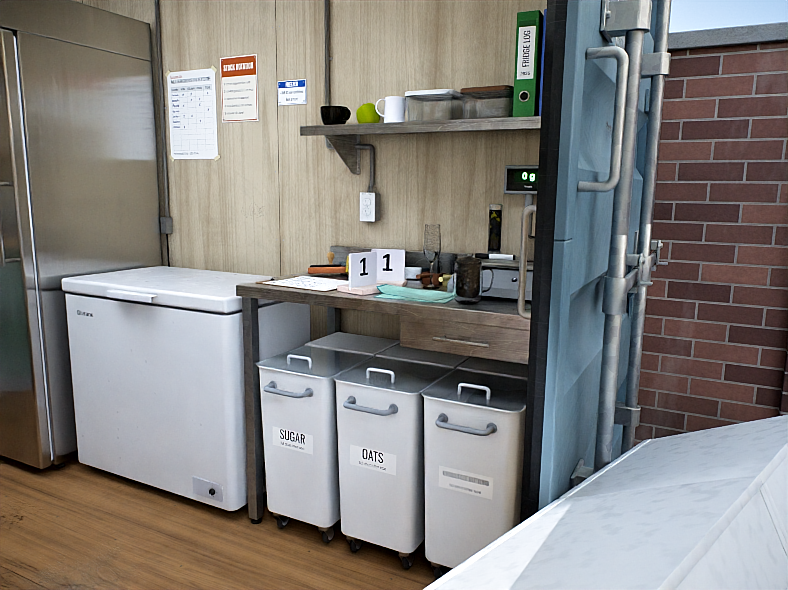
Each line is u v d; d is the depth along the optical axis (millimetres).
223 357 2181
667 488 955
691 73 2246
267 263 2800
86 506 2383
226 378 2194
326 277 2312
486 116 2233
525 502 1120
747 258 2251
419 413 1877
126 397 2456
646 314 2440
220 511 2360
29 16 2378
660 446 1268
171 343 2291
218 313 2191
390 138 2423
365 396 1922
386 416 1899
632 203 1766
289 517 2324
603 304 1223
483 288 1888
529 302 1853
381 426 1913
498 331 1714
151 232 2985
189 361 2261
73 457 2722
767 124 2162
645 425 2505
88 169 2658
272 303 2396
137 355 2388
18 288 2476
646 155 1586
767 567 798
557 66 982
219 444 2253
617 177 1034
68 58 2533
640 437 2522
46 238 2520
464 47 2233
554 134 1000
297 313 2512
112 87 2725
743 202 2231
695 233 2317
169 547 2120
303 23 2528
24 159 2423
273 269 2789
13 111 2358
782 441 1004
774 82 2135
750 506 825
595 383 1460
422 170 2381
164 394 2350
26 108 2400
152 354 2348
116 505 2393
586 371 1332
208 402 2247
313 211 2642
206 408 2256
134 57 2815
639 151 1956
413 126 2088
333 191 2581
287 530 2236
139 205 2909
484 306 1779
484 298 1911
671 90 2284
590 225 1216
